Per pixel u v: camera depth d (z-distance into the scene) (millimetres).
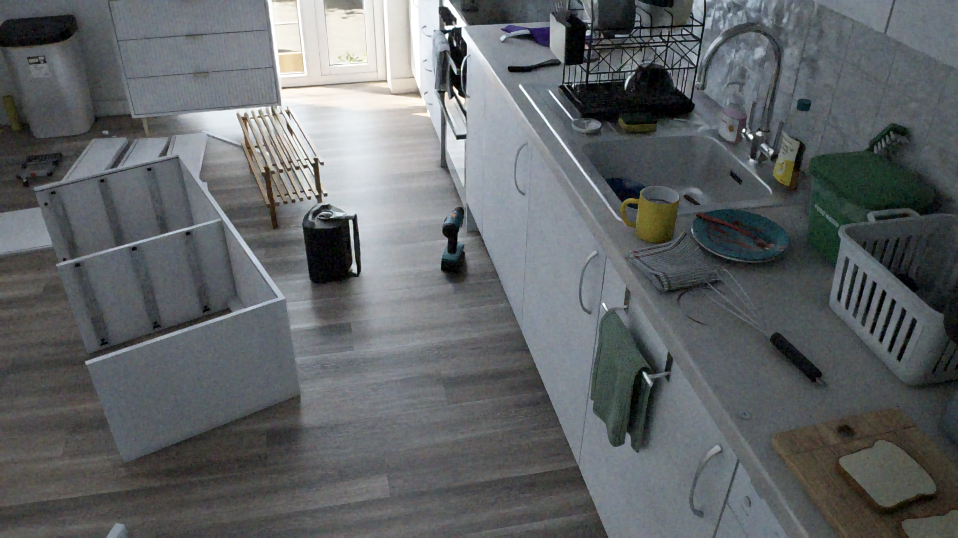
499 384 2533
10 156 3956
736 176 1913
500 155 2548
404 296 2942
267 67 4034
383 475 2204
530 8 3123
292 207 3513
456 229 2972
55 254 3163
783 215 1678
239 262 2626
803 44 1793
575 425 2030
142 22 3753
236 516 2073
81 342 2684
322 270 2968
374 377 2555
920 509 988
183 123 4319
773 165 1879
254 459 2246
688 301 1405
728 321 1356
